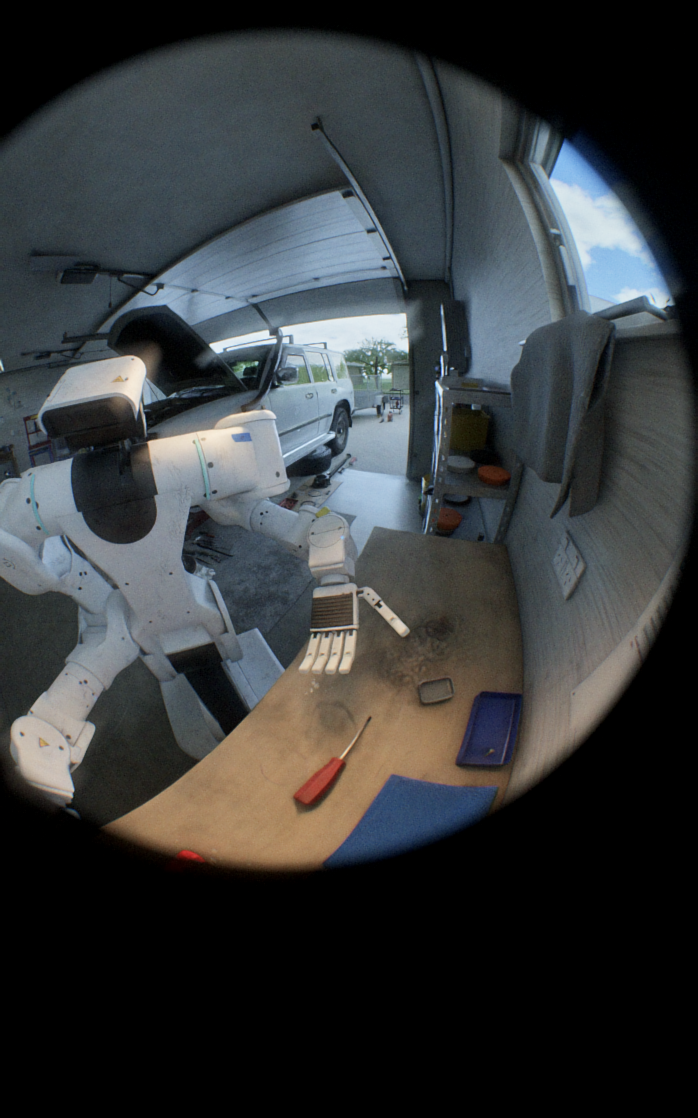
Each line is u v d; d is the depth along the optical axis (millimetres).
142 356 2659
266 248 1761
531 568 371
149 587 322
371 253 1823
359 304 2935
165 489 296
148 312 1881
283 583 1737
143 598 322
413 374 2909
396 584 574
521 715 122
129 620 363
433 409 2966
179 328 1997
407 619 457
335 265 2164
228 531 2466
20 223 492
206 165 743
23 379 3775
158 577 325
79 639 298
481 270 825
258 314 3664
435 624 420
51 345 3139
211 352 2205
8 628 805
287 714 282
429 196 925
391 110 311
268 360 2891
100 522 254
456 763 103
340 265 2159
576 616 142
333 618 349
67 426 210
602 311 94
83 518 247
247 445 383
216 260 1878
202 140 542
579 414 164
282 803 107
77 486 240
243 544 2246
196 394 3121
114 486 262
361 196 957
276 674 745
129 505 272
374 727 232
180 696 612
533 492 460
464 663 298
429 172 690
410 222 1313
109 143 346
